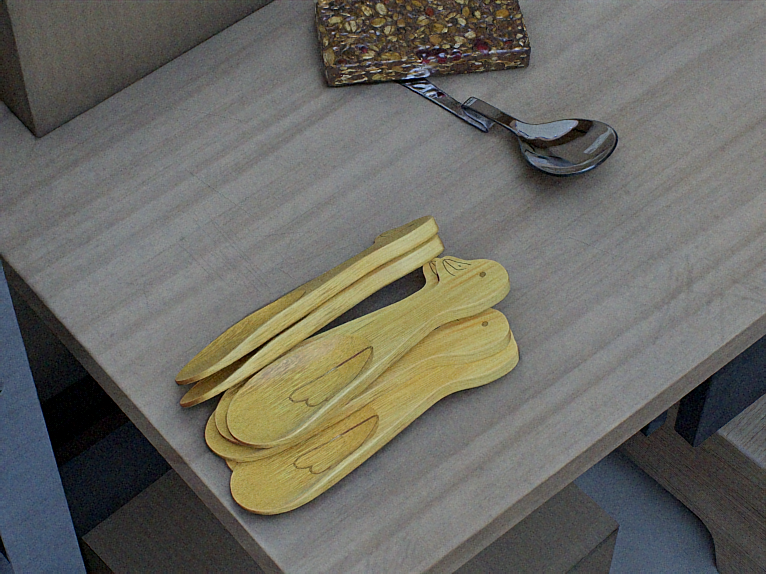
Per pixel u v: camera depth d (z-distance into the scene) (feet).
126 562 4.873
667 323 2.794
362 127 3.010
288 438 2.550
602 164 2.967
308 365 2.643
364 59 3.014
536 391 2.726
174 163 2.967
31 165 2.965
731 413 3.246
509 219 2.905
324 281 2.735
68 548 3.067
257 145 2.988
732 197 2.930
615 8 3.158
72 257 2.862
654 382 2.735
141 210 2.914
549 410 2.708
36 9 2.790
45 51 2.864
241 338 2.743
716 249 2.872
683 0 3.169
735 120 3.019
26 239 2.882
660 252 2.869
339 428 2.651
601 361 2.756
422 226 2.775
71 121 3.016
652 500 5.824
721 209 2.916
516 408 2.710
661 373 2.744
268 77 3.070
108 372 2.746
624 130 3.007
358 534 2.593
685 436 3.239
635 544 5.737
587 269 2.851
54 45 2.869
